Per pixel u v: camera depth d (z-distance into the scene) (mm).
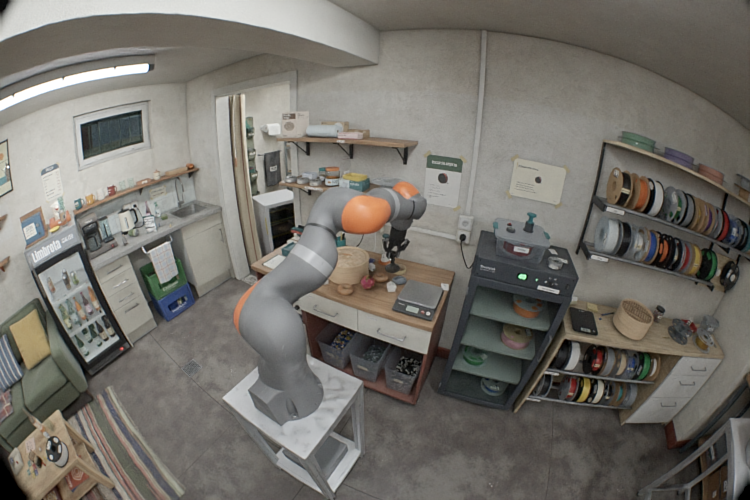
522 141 1276
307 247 732
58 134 1003
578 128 1111
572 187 1241
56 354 778
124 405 1154
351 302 1386
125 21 295
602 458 997
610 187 1071
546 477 1019
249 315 639
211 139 2259
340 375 960
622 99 925
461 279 1742
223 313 2355
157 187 2217
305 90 1671
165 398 1367
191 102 2215
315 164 1868
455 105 1350
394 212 979
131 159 1851
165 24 419
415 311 1304
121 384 1304
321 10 856
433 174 1555
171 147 2264
